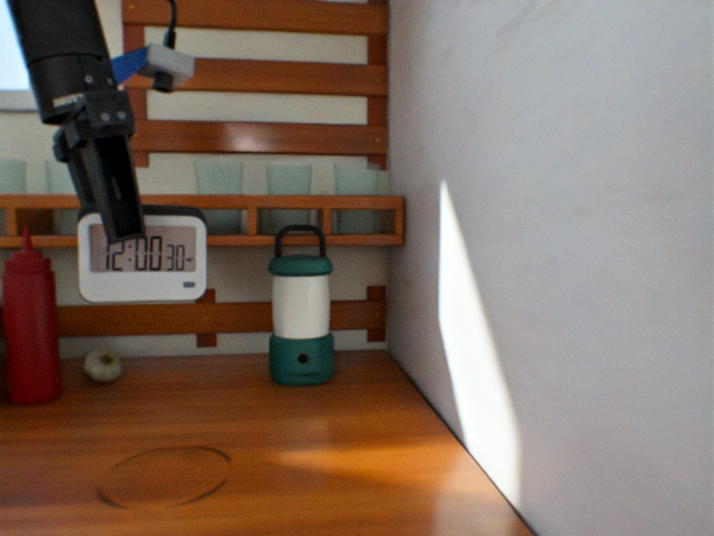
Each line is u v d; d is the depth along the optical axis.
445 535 0.327
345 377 0.673
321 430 0.498
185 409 0.553
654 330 0.225
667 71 0.214
